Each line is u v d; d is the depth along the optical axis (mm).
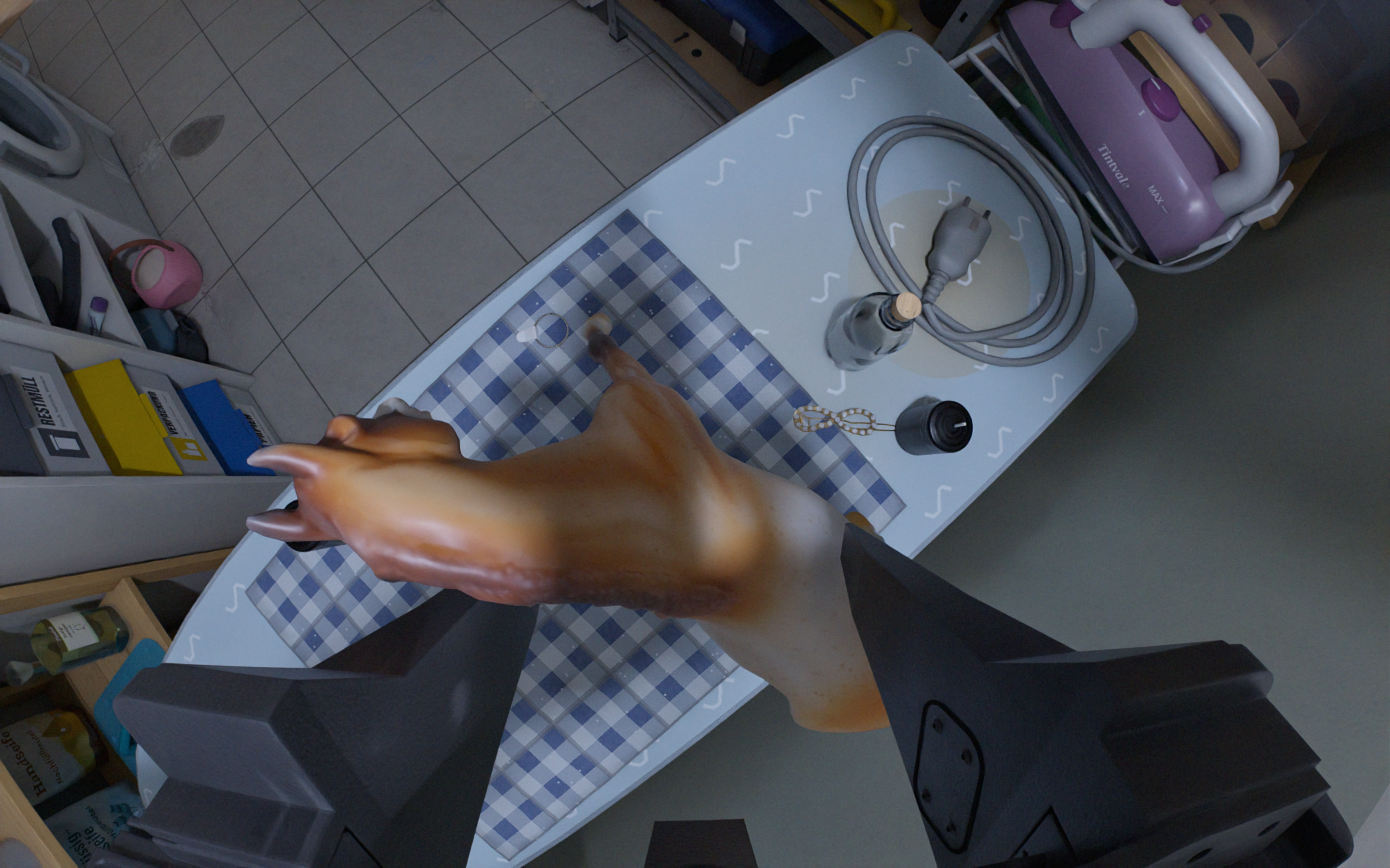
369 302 1185
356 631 356
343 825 54
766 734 422
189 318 1140
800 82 375
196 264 1086
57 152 738
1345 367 224
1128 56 326
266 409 1169
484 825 367
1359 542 157
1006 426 393
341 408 1187
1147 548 272
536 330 359
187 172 1121
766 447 377
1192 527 253
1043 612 304
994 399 392
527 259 1214
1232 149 391
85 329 794
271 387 1168
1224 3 340
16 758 524
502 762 368
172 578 905
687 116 1233
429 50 1172
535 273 364
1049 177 395
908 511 388
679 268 369
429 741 76
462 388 359
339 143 1162
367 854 57
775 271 377
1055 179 396
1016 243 391
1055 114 393
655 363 369
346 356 1184
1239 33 325
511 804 369
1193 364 375
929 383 387
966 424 338
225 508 899
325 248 1170
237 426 1012
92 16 1043
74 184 820
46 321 597
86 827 563
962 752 77
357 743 59
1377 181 302
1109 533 311
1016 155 390
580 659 371
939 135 380
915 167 383
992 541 421
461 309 1205
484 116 1192
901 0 713
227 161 1132
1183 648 52
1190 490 276
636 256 367
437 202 1191
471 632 89
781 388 375
